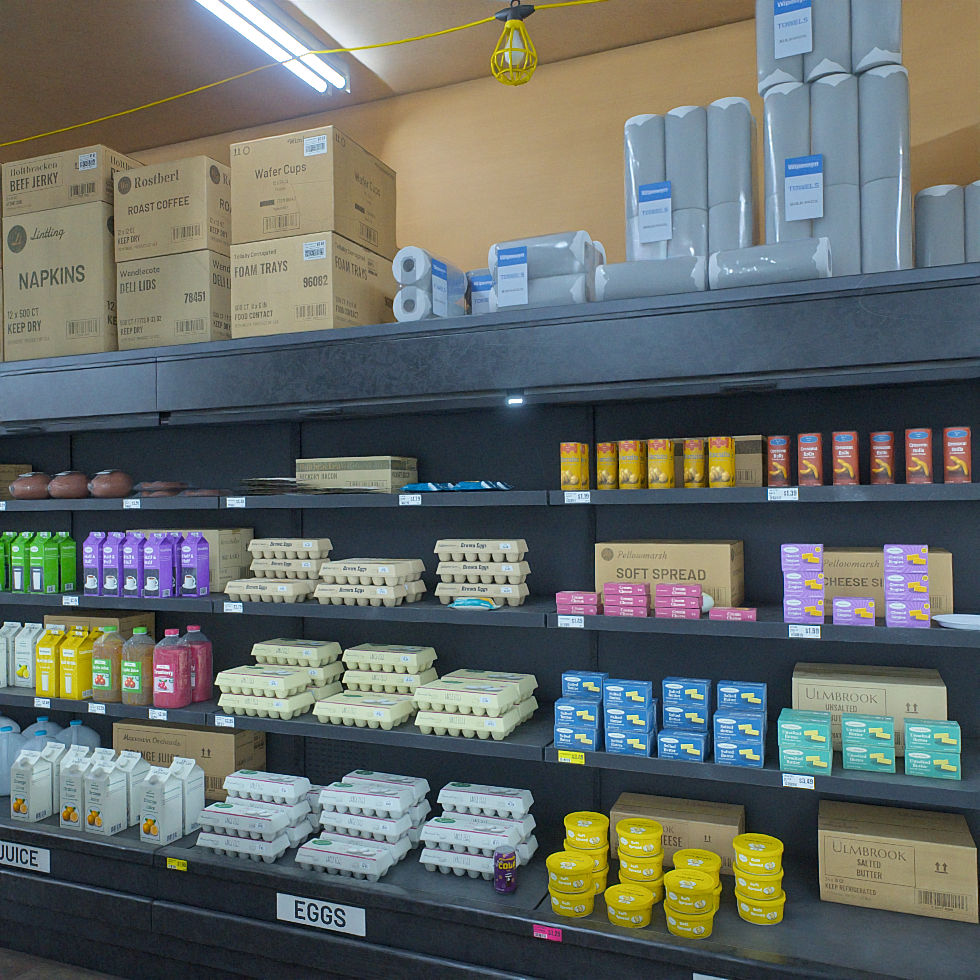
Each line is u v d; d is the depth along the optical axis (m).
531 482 3.159
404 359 2.501
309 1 2.947
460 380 2.433
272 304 2.679
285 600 2.988
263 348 2.689
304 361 2.631
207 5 2.783
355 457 3.165
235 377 2.729
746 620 2.400
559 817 3.115
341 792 2.852
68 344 3.017
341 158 2.653
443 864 2.703
